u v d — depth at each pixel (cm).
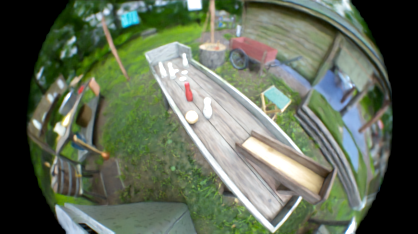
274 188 39.6
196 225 68.1
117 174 90.3
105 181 80.3
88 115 108.6
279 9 139.3
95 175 80.7
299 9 93.5
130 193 80.3
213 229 65.4
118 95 177.3
